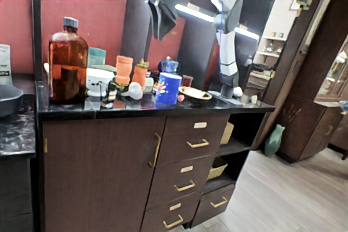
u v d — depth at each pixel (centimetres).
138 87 64.2
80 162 56.9
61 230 63.6
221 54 86.0
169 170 82.1
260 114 115.6
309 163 249.4
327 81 274.1
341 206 177.6
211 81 146.8
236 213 141.0
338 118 249.3
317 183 206.7
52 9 77.9
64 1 78.9
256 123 117.8
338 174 238.3
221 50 84.7
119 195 71.7
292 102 229.9
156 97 71.3
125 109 56.3
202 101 81.2
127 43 92.1
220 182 125.9
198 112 74.6
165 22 63.8
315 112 211.2
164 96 68.8
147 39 76.8
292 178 204.8
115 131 59.0
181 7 79.7
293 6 361.7
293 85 229.2
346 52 256.5
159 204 88.7
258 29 115.0
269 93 225.2
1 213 44.6
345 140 307.0
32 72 83.0
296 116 226.8
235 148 114.8
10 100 46.5
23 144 42.5
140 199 79.5
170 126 71.3
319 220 153.7
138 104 62.8
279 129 229.5
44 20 78.0
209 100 89.8
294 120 228.7
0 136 43.3
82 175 59.2
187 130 77.6
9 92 54.1
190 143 82.3
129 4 88.9
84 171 58.9
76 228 66.9
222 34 79.2
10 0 70.4
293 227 140.6
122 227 80.7
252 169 203.8
